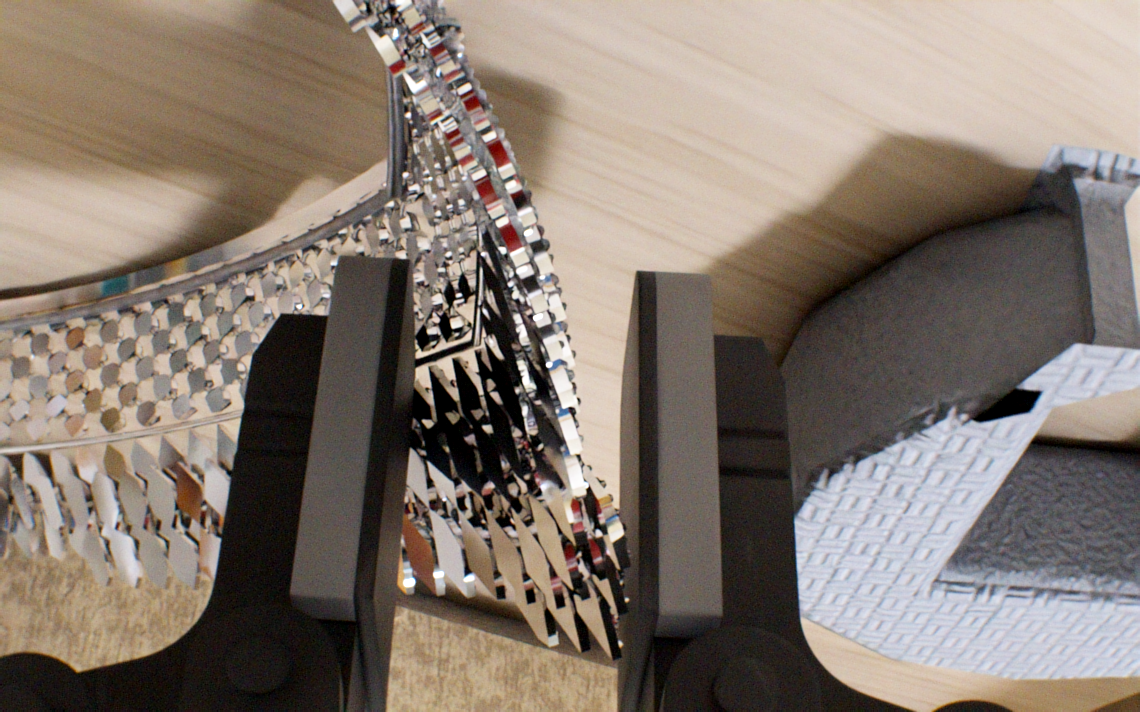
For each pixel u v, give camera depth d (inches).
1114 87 5.95
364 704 5.43
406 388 5.93
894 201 6.72
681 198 6.84
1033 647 8.42
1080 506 8.10
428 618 10.36
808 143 6.44
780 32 5.90
